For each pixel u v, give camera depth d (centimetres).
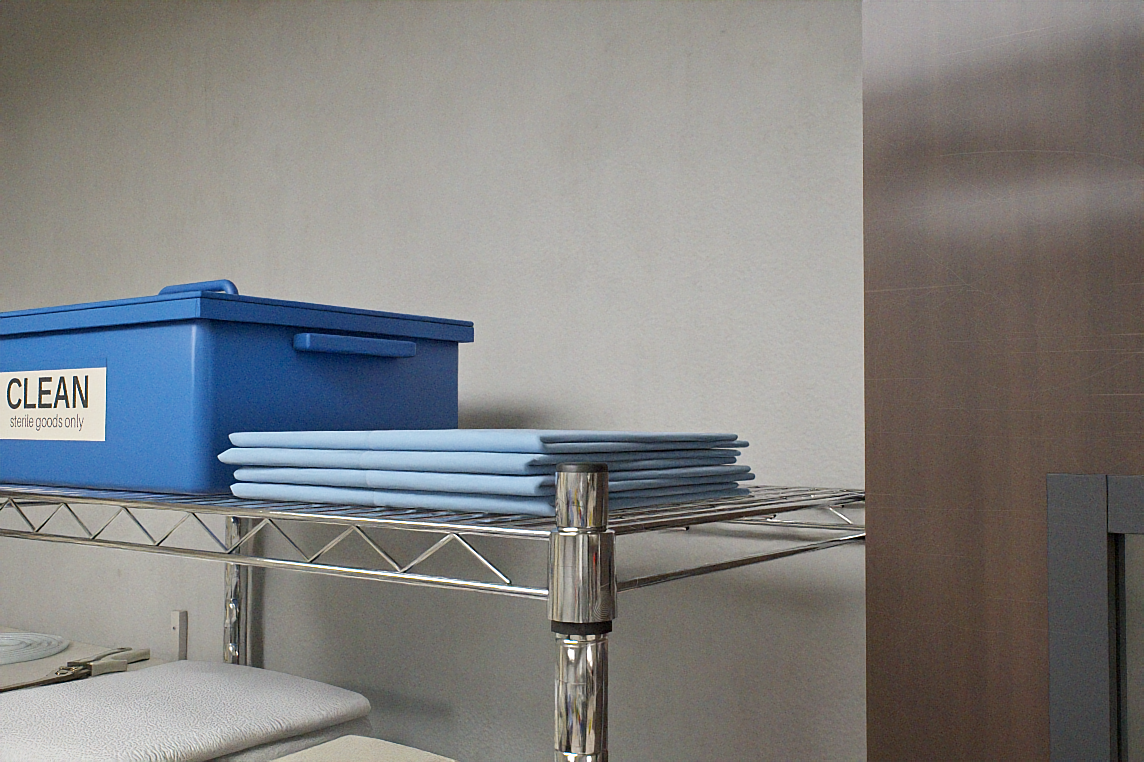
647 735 99.1
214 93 138.2
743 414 94.6
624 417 101.6
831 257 90.4
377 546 58.3
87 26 155.3
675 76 99.6
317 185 126.7
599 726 50.6
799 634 91.0
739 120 95.7
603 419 102.9
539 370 107.4
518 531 52.7
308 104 128.0
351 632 121.2
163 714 93.0
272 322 78.9
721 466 73.1
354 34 123.9
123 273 148.4
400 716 116.6
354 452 65.4
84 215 154.3
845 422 89.3
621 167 102.6
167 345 77.1
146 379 78.4
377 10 121.9
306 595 125.6
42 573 157.6
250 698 98.9
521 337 108.8
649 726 99.0
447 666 113.0
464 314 113.2
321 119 126.6
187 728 89.6
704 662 96.0
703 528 96.5
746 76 95.4
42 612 157.3
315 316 82.0
